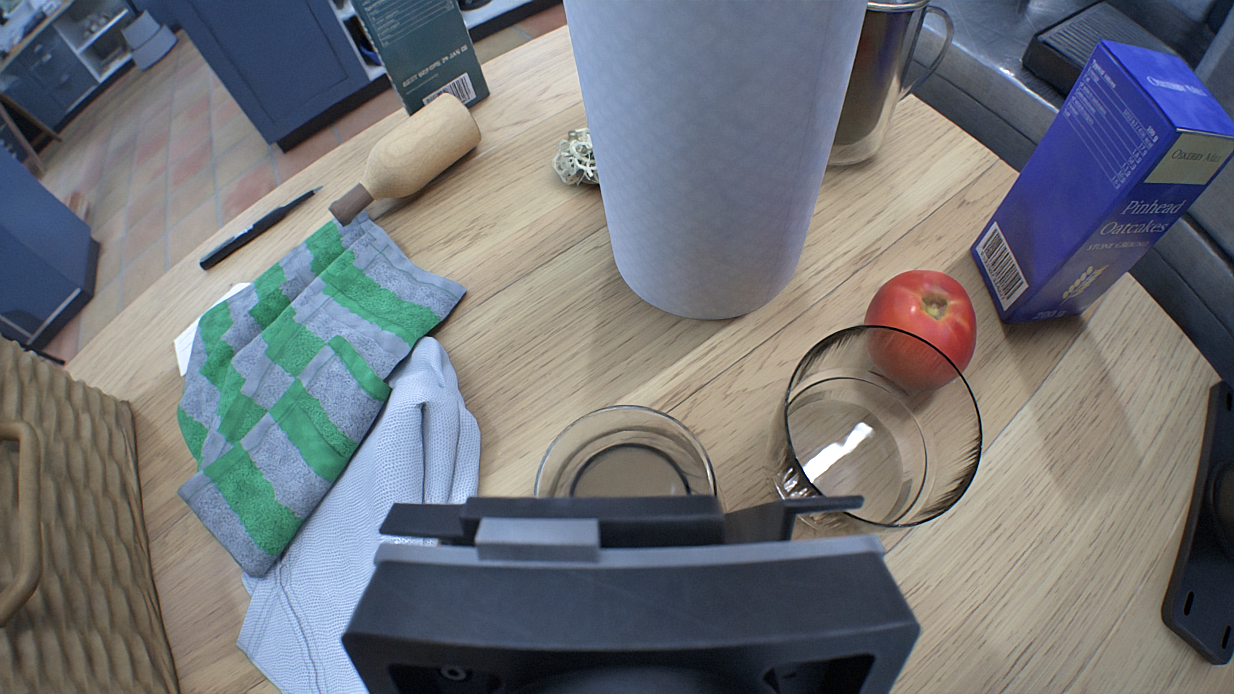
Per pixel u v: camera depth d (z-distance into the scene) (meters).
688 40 0.147
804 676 0.098
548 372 0.300
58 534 0.202
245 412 0.270
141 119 2.436
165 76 2.692
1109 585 0.202
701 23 0.140
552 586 0.085
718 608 0.079
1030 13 0.375
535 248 0.342
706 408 0.279
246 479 0.254
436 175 0.375
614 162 0.222
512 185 0.372
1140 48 0.153
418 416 0.250
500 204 0.365
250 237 0.386
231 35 1.347
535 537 0.090
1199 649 0.167
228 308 0.346
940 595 0.220
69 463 0.239
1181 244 0.261
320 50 1.603
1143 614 0.190
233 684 0.231
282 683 0.229
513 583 0.085
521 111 0.413
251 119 1.613
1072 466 0.235
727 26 0.140
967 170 0.336
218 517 0.237
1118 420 0.241
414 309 0.313
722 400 0.280
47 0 2.288
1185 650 0.173
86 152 2.468
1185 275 0.268
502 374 0.303
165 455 0.305
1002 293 0.275
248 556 0.238
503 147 0.394
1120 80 0.151
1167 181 0.157
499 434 0.286
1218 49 0.169
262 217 0.402
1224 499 0.185
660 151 0.196
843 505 0.104
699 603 0.080
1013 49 0.346
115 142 2.387
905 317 0.231
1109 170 0.173
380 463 0.242
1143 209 0.176
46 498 0.204
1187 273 0.266
